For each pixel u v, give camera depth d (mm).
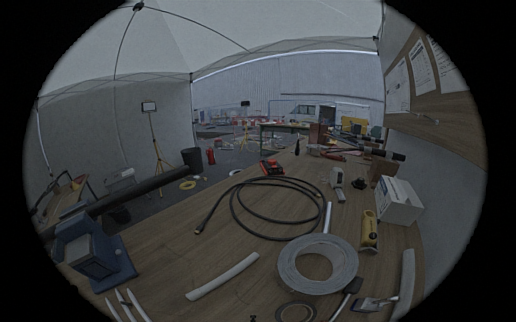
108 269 74
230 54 1431
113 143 1354
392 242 154
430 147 216
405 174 400
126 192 196
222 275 143
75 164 826
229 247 215
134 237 195
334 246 158
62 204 281
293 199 360
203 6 364
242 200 364
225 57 1472
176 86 1894
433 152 197
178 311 65
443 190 125
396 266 95
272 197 374
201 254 193
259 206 338
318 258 176
